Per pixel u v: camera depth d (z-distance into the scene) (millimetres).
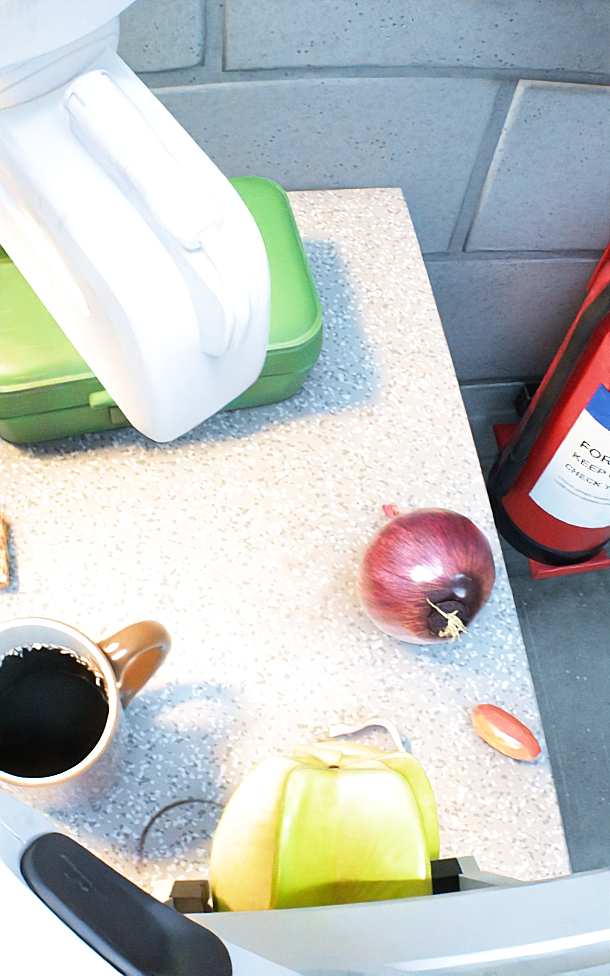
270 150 655
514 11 565
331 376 625
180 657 535
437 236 772
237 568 561
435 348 643
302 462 596
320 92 613
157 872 480
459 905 210
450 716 535
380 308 653
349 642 549
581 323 721
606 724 1480
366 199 696
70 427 570
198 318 204
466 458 609
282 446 599
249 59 576
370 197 697
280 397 601
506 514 994
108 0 167
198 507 575
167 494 577
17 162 196
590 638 1543
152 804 497
